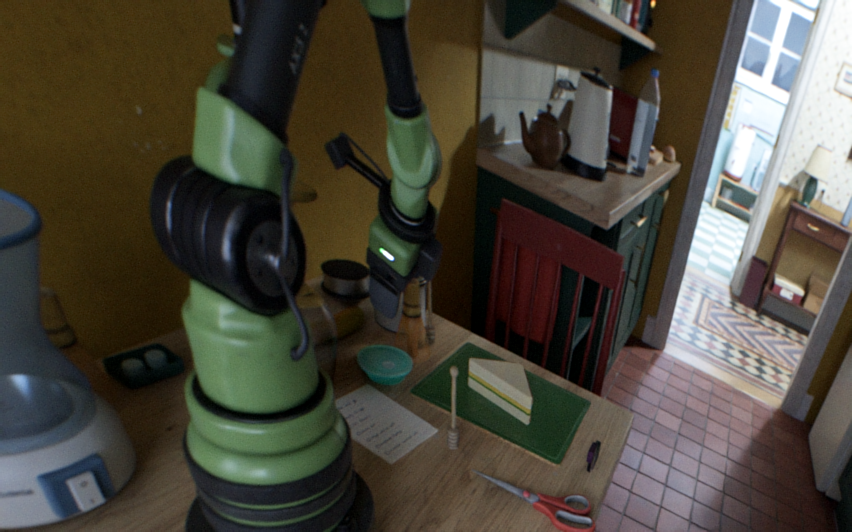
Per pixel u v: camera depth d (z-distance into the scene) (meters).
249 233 0.357
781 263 4.743
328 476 0.472
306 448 0.453
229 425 0.405
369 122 1.001
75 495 0.472
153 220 0.352
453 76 1.227
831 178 4.330
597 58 2.179
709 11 2.494
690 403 2.971
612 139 2.070
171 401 0.634
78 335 0.626
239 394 0.404
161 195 0.347
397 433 0.731
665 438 2.597
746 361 3.773
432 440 0.750
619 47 2.443
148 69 0.620
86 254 0.611
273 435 0.422
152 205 0.348
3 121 0.512
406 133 0.514
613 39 2.346
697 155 2.774
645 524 2.067
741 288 4.915
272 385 0.413
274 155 0.363
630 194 1.690
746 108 7.641
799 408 3.322
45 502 0.464
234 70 0.350
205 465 0.421
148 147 0.643
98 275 0.629
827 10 3.817
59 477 0.460
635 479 2.260
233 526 0.446
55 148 0.556
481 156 1.430
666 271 3.135
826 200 4.415
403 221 0.589
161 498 0.539
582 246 1.299
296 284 0.409
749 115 7.677
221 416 0.407
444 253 1.415
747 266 4.813
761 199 4.535
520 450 0.805
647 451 2.451
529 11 1.349
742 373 3.578
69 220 0.586
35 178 0.547
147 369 0.654
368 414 0.738
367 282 0.941
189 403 0.407
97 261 0.623
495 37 1.346
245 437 0.413
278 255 0.374
